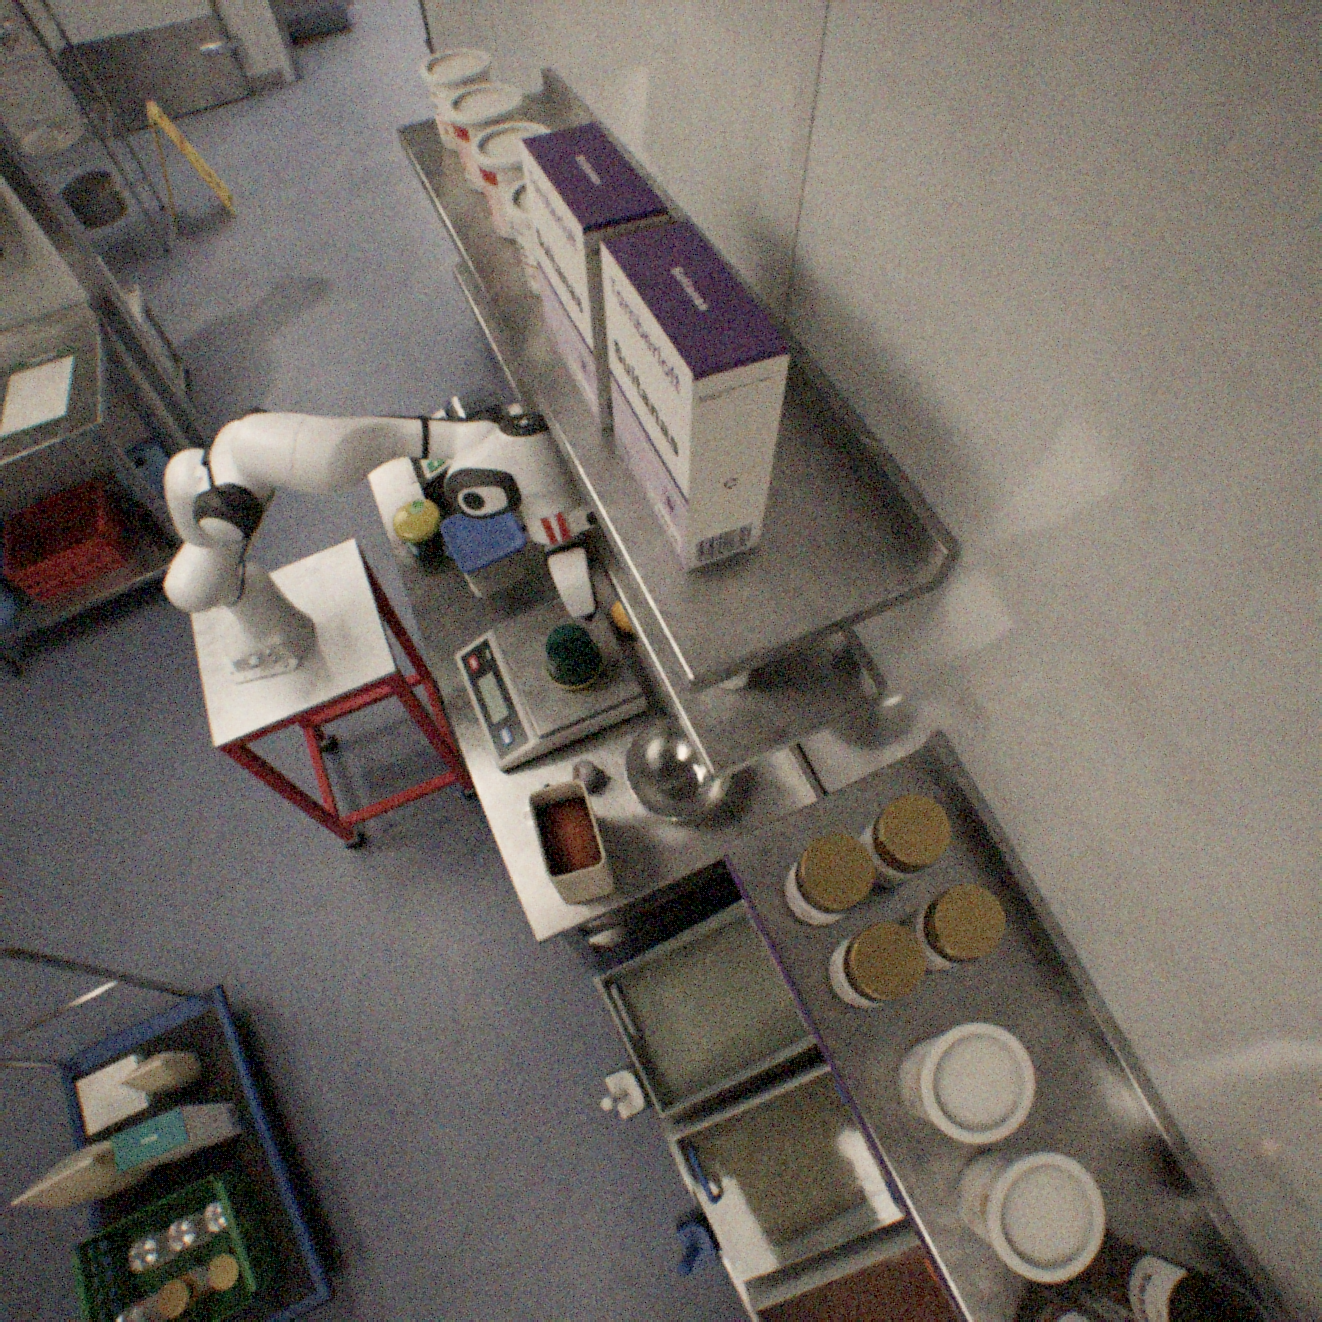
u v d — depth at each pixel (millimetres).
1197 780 562
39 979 2096
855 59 585
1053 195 475
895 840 799
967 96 501
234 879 2268
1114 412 511
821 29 601
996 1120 669
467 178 1103
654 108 962
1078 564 610
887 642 993
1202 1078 665
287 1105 1975
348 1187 1884
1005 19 442
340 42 4954
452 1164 1925
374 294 3513
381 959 2176
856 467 853
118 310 2200
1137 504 525
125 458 2125
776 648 760
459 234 1058
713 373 567
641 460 785
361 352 3321
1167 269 422
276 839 2331
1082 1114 772
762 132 762
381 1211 1859
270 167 4130
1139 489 518
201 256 3725
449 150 1175
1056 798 761
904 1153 760
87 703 2531
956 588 798
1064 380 543
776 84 700
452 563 1718
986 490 688
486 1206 1877
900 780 954
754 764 1513
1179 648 537
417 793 2197
